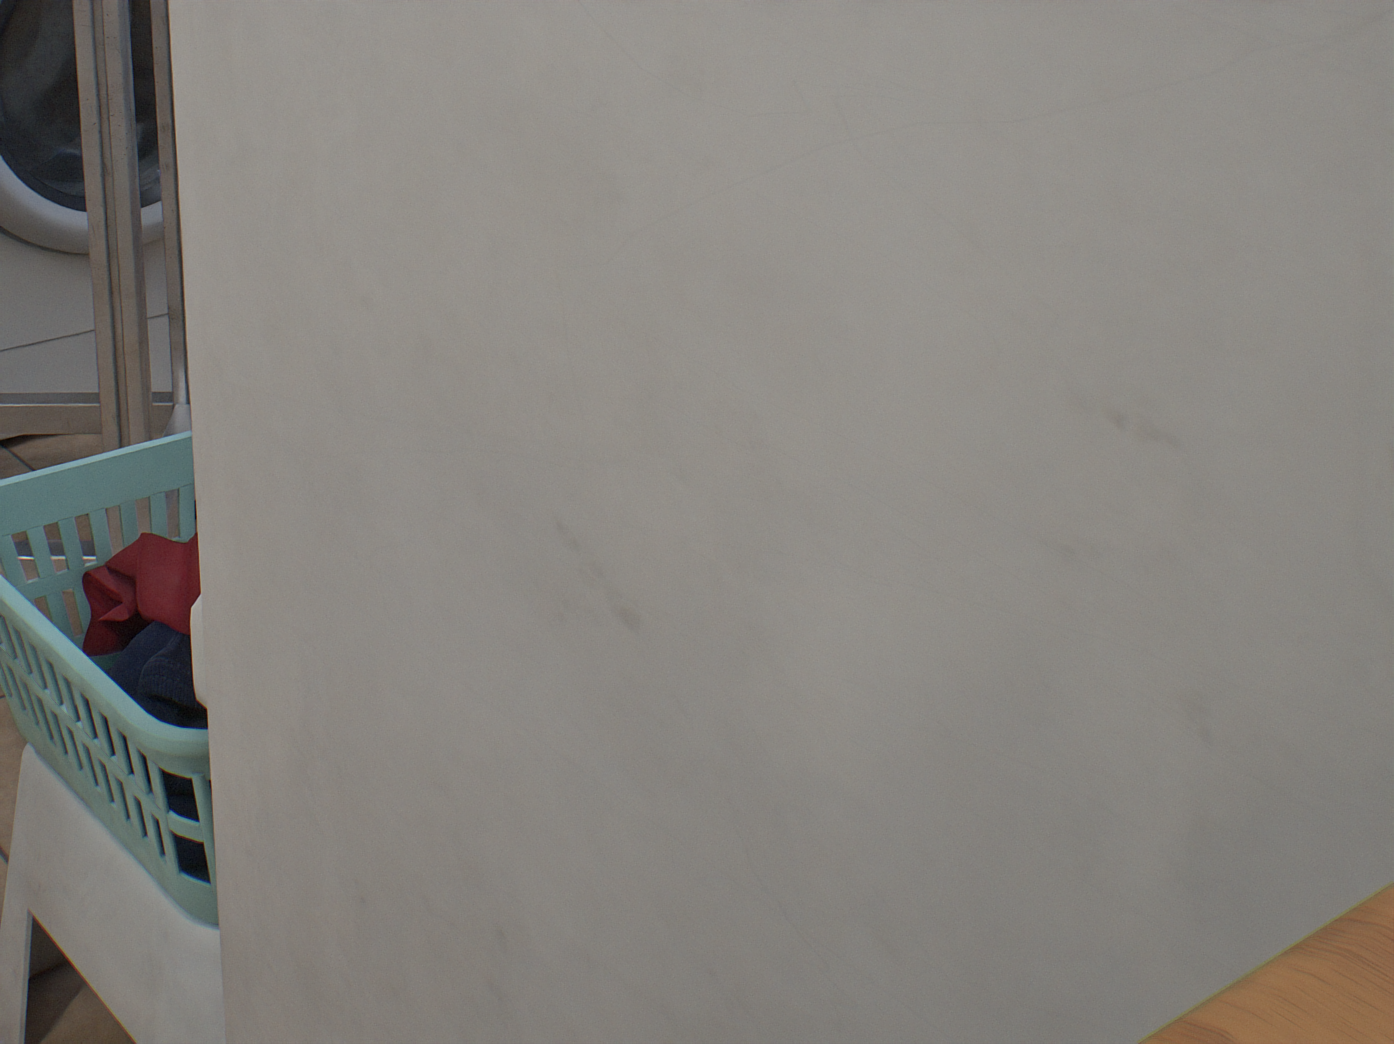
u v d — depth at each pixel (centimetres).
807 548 61.2
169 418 212.3
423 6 73.9
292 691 92.7
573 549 71.7
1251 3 45.4
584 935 75.3
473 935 82.4
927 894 59.3
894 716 59.2
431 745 82.7
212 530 97.1
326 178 82.1
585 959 75.5
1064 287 51.2
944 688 57.2
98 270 172.7
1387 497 44.7
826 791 62.3
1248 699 48.6
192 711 133.1
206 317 93.7
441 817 83.0
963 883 57.9
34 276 236.3
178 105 92.5
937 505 56.3
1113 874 53.1
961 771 57.2
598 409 69.0
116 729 114.0
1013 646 54.8
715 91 61.2
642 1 63.4
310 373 86.1
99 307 173.6
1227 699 49.2
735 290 62.0
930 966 59.7
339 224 81.8
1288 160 45.3
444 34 73.1
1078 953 54.6
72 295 239.7
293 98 83.3
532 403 72.3
